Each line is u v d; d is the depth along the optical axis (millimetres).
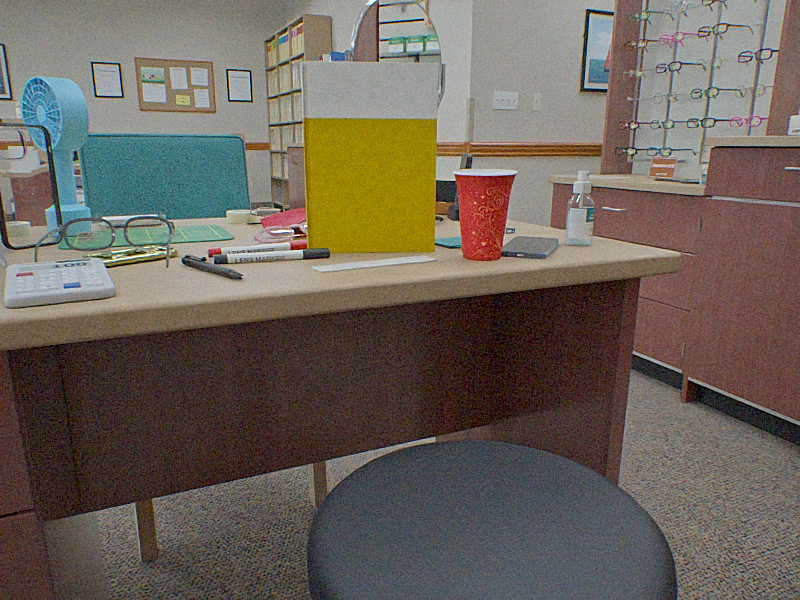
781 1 2154
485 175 716
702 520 1483
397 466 643
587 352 953
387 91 764
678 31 2404
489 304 1178
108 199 1540
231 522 1468
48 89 867
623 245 884
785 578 1286
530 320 1080
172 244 875
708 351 2025
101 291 564
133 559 1336
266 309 598
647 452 1811
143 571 1298
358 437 1123
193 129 7774
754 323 1865
